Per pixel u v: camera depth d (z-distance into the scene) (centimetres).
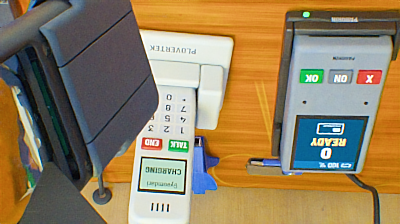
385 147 75.0
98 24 17.7
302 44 57.7
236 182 81.6
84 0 17.4
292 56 60.0
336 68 58.9
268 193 81.8
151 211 54.8
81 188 16.3
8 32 15.0
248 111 70.9
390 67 64.9
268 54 64.0
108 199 80.6
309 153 67.0
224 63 63.1
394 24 57.7
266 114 71.1
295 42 58.3
